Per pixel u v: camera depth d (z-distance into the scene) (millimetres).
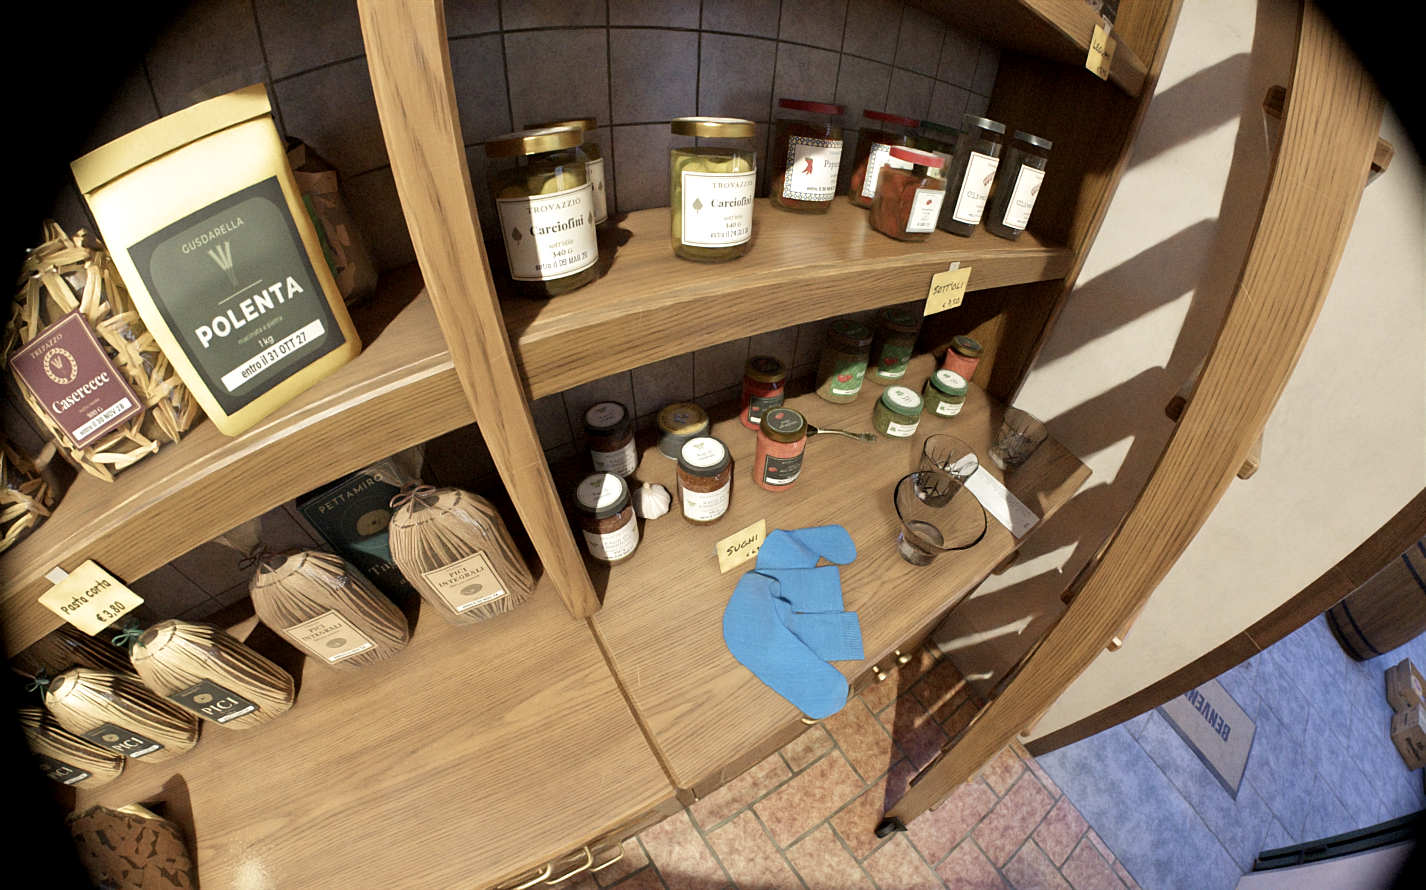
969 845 1016
